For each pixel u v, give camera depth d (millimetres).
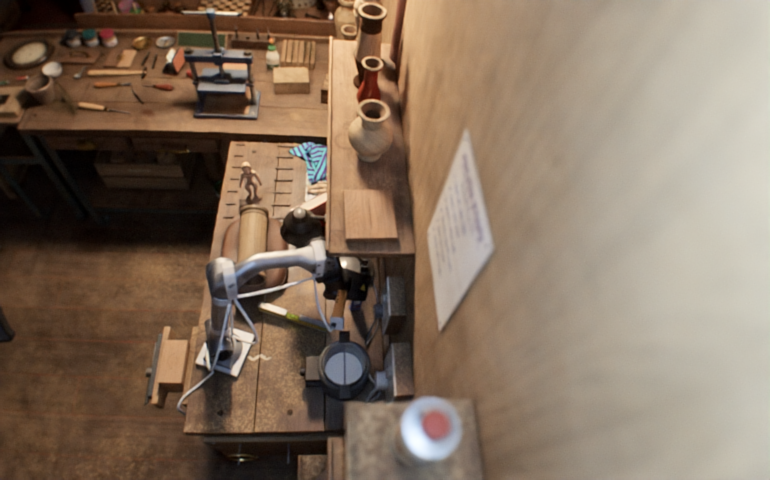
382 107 1085
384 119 1057
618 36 316
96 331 2077
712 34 230
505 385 512
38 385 1897
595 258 345
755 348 202
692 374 243
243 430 1249
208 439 1291
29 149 1991
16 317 2046
